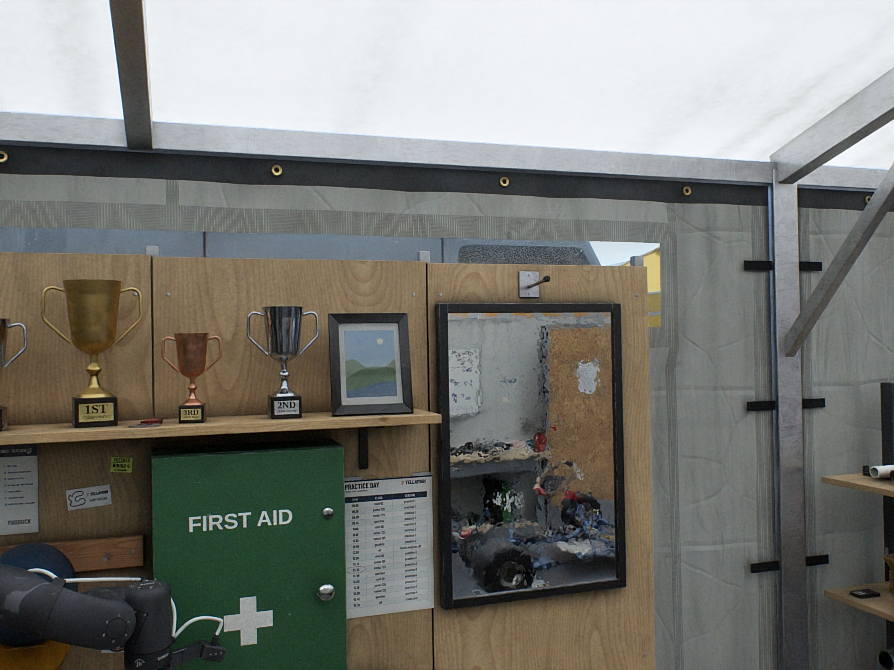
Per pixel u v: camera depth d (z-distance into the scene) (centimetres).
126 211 171.0
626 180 208.5
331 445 162.8
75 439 142.0
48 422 157.9
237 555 154.1
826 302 209.4
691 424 215.9
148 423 151.0
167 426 147.9
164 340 154.7
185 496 151.3
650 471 199.9
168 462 150.4
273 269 171.9
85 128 167.2
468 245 468.5
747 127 208.2
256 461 155.4
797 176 218.1
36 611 121.1
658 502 214.7
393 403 165.3
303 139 181.3
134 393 162.9
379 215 188.7
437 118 188.1
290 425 153.7
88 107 170.8
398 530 179.4
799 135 213.6
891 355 237.3
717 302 217.4
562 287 193.2
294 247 437.5
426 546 181.4
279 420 156.0
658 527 214.5
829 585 228.9
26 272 157.0
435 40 156.8
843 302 230.6
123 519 161.8
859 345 233.0
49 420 157.9
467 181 195.0
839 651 229.1
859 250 198.9
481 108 185.0
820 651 226.4
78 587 159.1
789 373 221.6
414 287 181.6
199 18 145.8
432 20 150.5
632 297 199.1
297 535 157.7
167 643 136.4
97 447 160.5
